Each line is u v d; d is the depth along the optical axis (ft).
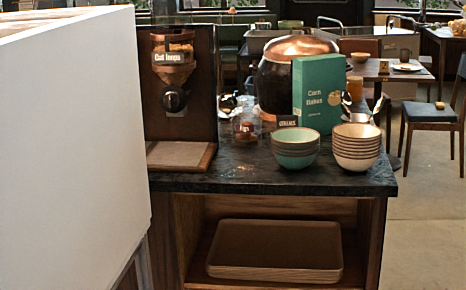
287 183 4.925
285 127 5.852
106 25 3.725
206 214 6.923
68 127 3.190
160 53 5.145
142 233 4.702
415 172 12.509
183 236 5.670
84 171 3.435
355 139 4.859
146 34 5.609
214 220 6.937
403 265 8.695
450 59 21.334
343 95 5.860
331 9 22.013
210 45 5.551
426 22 20.979
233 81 21.465
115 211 3.997
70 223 3.228
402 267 8.638
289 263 5.732
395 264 8.743
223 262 5.794
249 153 5.704
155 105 5.862
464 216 10.226
